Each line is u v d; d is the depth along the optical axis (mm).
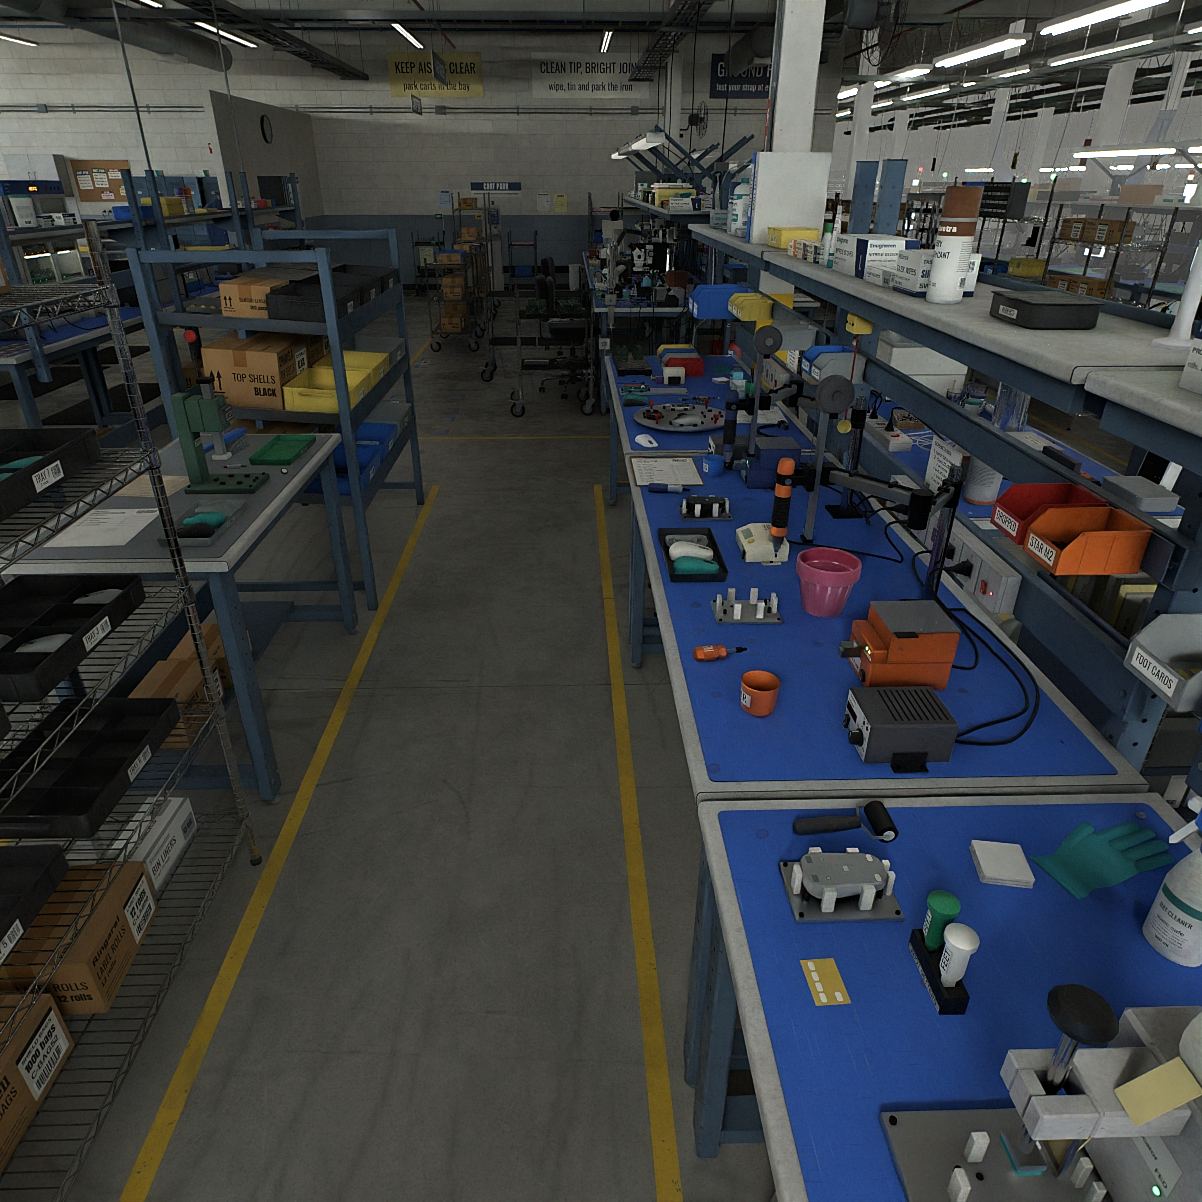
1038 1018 963
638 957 2056
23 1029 1519
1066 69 9998
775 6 10812
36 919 1744
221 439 2545
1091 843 1212
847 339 2885
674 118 11299
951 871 1167
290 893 2239
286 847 2392
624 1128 1686
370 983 1989
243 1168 1617
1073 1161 811
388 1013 1918
